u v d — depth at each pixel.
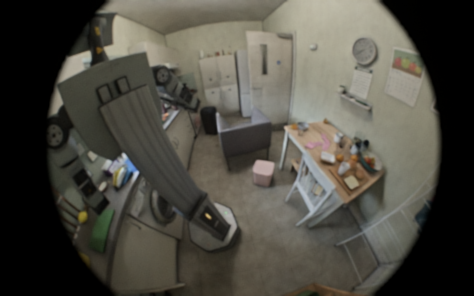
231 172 1.769
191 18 1.491
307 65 1.404
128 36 0.794
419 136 0.253
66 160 0.094
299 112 1.993
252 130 1.444
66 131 0.090
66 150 0.095
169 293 0.441
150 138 0.251
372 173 0.622
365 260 0.470
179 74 2.397
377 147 0.680
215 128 2.564
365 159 0.684
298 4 0.908
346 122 1.037
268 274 0.687
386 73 0.418
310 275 0.591
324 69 1.126
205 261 0.809
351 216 0.940
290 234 0.984
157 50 1.308
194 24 1.830
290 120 2.393
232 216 0.998
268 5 1.287
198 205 0.469
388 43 0.270
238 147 1.539
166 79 0.393
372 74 0.556
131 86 0.228
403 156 0.408
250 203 1.346
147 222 0.614
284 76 1.865
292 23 1.263
